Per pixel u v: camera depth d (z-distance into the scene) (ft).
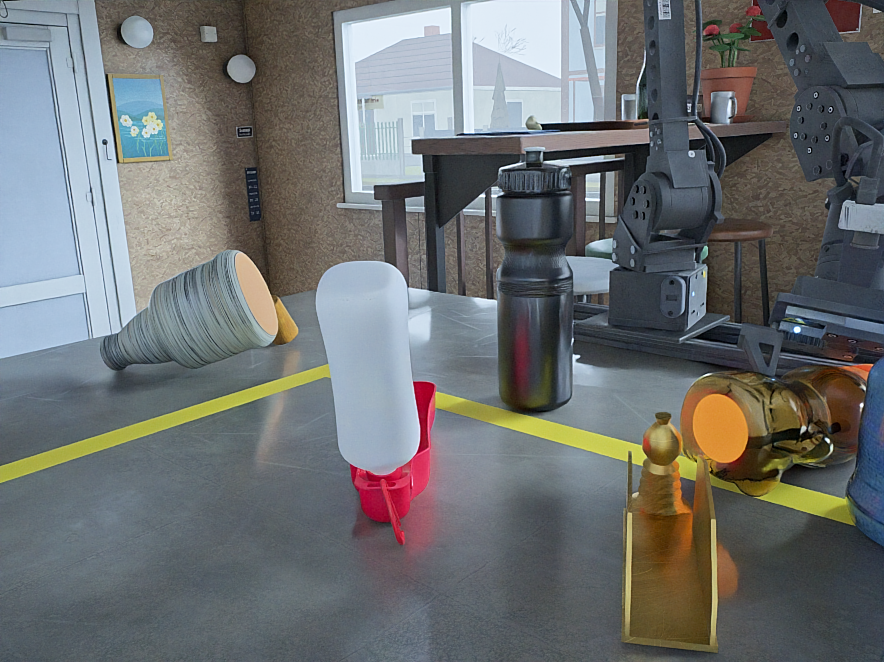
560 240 2.355
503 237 2.386
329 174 13.809
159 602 1.551
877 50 7.970
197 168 14.192
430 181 5.759
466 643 1.394
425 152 5.624
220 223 14.705
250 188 15.074
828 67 2.091
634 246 3.058
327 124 13.574
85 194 12.756
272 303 3.198
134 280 13.590
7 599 1.581
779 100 8.681
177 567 1.675
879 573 1.557
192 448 2.310
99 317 13.216
